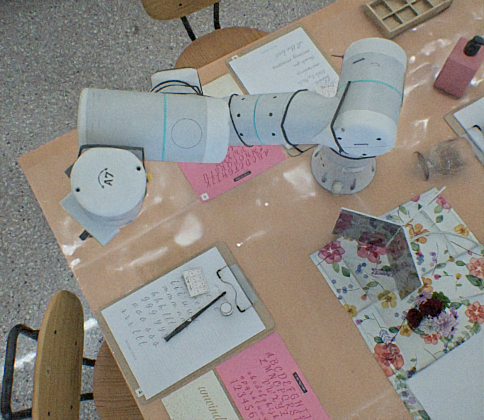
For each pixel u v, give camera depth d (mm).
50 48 2463
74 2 2545
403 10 1550
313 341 1259
